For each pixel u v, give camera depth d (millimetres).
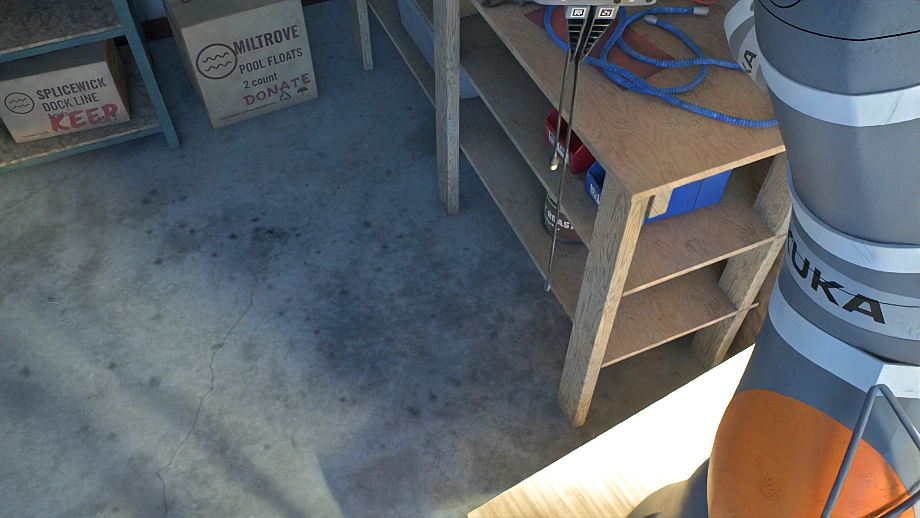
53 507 1843
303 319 2195
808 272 459
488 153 2203
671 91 1394
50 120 2445
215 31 2438
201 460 1921
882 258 401
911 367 441
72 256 2335
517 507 948
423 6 2178
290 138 2679
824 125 354
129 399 2028
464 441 1960
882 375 445
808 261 456
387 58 2974
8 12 2281
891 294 418
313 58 2970
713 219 1669
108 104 2472
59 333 2158
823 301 456
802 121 366
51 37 2204
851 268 424
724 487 558
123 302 2228
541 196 2096
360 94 2835
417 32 2462
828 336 464
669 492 871
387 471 1907
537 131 1845
